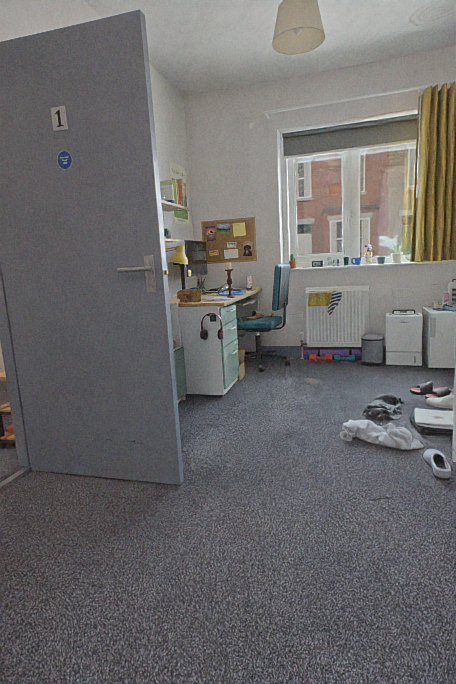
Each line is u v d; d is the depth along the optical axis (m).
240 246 4.460
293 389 3.420
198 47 3.411
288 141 4.258
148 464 2.055
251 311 4.491
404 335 3.865
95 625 1.283
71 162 1.876
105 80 1.766
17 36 2.217
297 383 3.579
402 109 3.860
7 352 2.219
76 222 1.924
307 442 2.432
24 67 1.857
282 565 1.478
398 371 3.771
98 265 1.933
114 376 2.018
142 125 1.756
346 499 1.851
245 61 3.688
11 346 2.206
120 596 1.386
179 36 3.236
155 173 1.789
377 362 3.984
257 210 4.357
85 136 1.836
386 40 3.496
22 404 2.271
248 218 4.381
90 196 1.881
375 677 1.084
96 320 1.989
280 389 3.440
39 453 2.233
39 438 2.215
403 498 1.836
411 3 3.017
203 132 4.360
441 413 2.567
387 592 1.343
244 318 4.297
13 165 1.961
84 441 2.137
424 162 3.647
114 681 1.113
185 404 3.204
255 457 2.285
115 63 1.741
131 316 1.934
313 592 1.355
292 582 1.401
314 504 1.828
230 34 3.248
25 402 2.197
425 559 1.476
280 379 3.724
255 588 1.382
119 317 1.952
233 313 3.485
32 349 2.123
